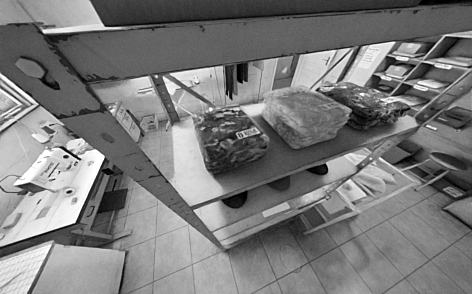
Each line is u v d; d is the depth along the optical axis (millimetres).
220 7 109
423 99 1772
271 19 100
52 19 1712
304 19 107
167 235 1524
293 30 110
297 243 1427
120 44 82
